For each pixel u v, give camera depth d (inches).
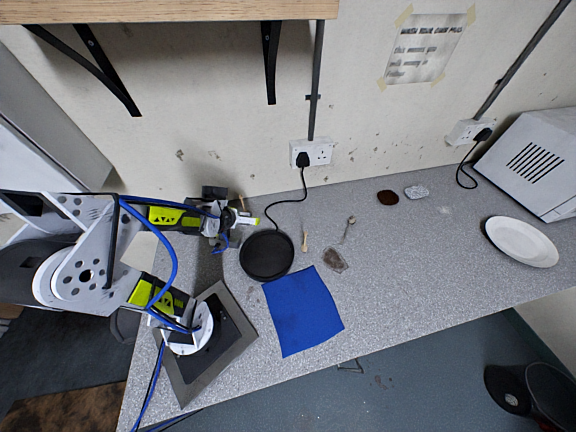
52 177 16.21
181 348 15.67
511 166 30.87
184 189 27.37
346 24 17.62
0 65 13.40
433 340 49.80
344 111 24.10
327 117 24.17
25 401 41.60
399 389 43.78
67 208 6.28
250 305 21.17
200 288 22.23
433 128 29.76
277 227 27.43
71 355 46.83
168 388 16.85
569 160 25.11
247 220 22.15
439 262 24.68
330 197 31.67
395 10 17.69
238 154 25.16
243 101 20.48
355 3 16.68
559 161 25.95
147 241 34.02
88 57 15.36
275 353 18.51
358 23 17.78
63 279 6.20
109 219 7.53
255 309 20.92
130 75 16.77
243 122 22.17
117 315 35.42
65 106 17.32
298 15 10.83
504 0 19.13
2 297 5.98
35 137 14.74
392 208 30.35
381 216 29.30
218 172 26.55
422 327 20.06
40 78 15.61
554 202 27.07
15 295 5.88
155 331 19.18
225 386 16.98
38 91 15.60
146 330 19.55
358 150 29.55
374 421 40.57
